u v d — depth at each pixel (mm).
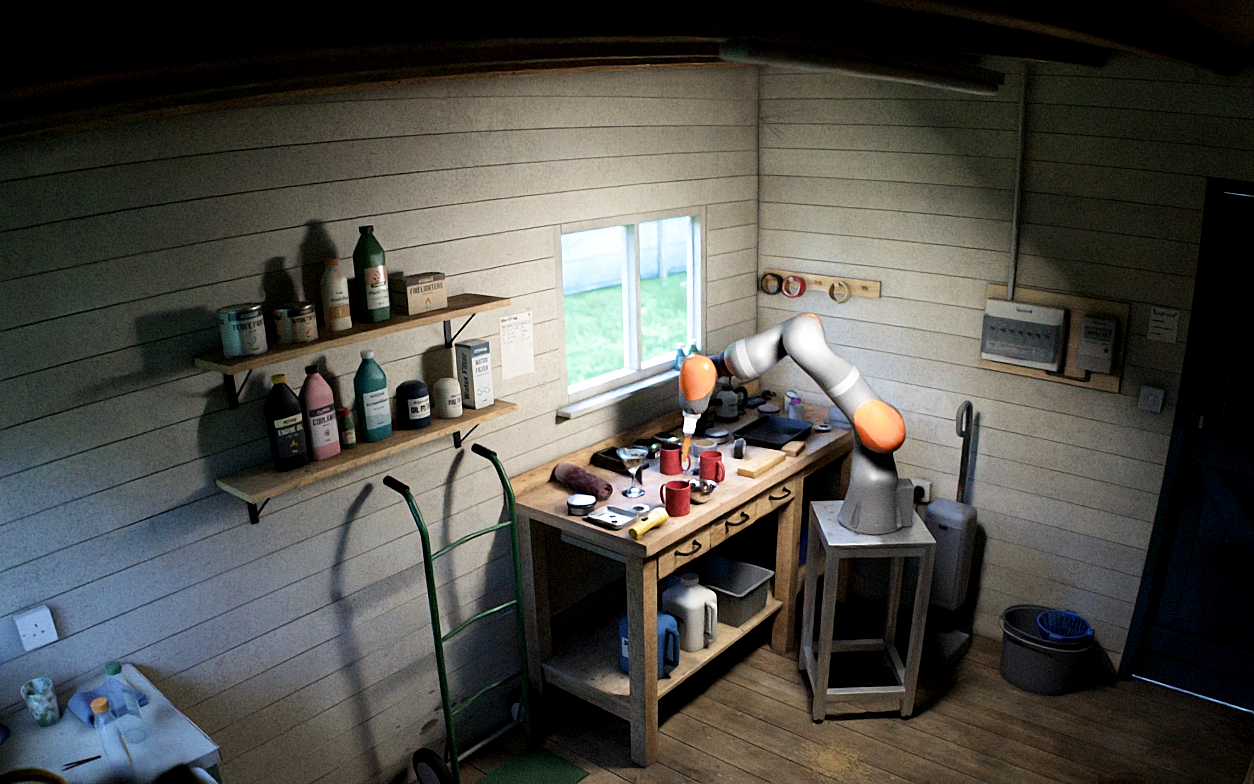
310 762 2726
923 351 3634
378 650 2848
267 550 2450
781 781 3050
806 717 3385
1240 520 2995
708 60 2608
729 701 3504
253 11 682
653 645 2988
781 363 4108
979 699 3421
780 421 3781
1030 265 3225
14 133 1278
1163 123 2733
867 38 1472
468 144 2645
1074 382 3237
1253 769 2151
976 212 3296
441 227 2649
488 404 2785
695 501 3033
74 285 1872
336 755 2803
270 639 2519
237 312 2065
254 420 2328
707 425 3677
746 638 3932
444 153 2586
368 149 2386
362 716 2854
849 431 3699
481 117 2654
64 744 1853
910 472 3850
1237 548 3047
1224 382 2916
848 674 3639
